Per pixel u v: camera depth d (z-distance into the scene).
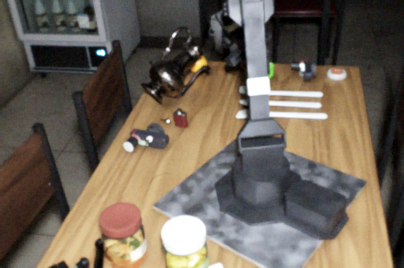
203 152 1.250
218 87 1.548
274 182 0.996
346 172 1.148
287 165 1.035
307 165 1.164
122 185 1.154
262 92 0.987
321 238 0.955
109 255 0.928
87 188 1.152
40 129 1.138
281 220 1.000
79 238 1.014
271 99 1.463
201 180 1.138
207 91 1.529
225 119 1.381
